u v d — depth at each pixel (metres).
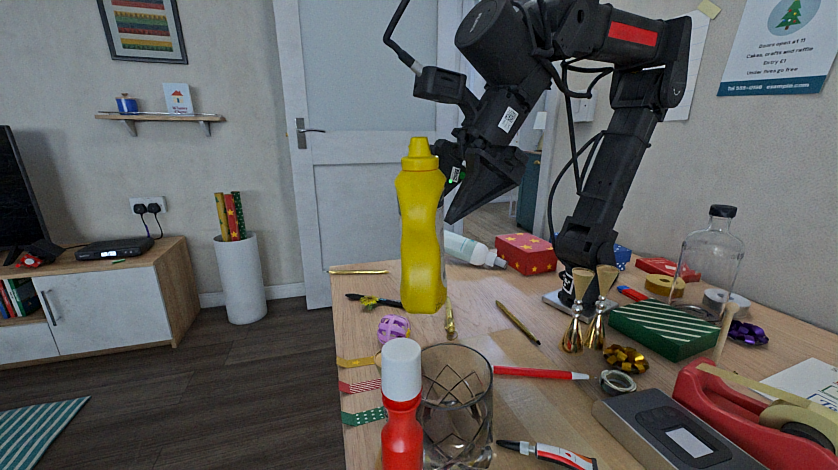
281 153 1.891
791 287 0.581
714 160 0.675
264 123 1.824
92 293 1.467
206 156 1.794
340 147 1.774
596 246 0.516
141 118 1.581
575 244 0.532
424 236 0.342
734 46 0.630
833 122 0.520
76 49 1.532
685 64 0.494
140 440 1.173
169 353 1.615
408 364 0.219
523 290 0.651
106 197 1.725
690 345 0.457
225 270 1.747
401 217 0.346
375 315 0.562
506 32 0.321
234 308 1.813
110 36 1.540
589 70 0.510
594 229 0.514
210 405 1.316
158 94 1.660
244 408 1.302
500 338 0.495
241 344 1.681
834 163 0.523
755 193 0.617
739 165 0.637
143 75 1.623
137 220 1.792
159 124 1.696
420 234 0.341
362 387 0.406
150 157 1.726
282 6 1.520
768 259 0.607
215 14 1.631
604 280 0.452
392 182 1.933
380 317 0.556
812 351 0.482
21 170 1.432
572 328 0.465
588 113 0.944
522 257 0.711
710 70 0.670
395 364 0.218
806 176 0.553
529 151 3.316
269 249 2.028
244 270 1.769
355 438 0.341
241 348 1.651
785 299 0.590
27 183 1.452
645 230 0.830
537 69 0.352
